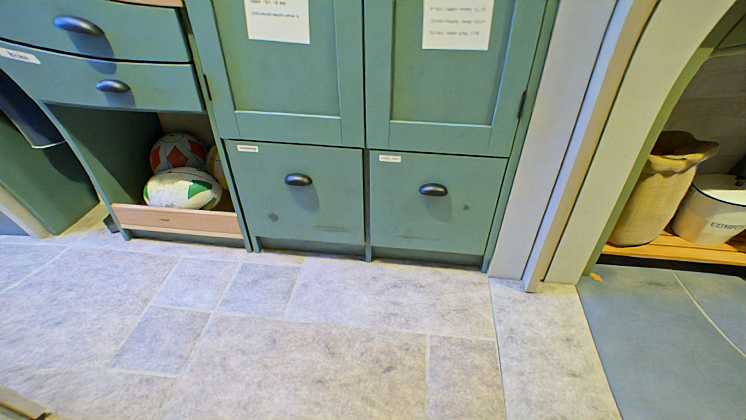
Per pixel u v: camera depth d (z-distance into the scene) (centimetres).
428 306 123.6
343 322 118.3
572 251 122.5
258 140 109.7
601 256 143.1
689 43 82.6
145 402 97.6
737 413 101.4
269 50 93.0
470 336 115.4
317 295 126.3
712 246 135.8
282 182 116.9
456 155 105.3
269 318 119.1
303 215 124.4
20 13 94.6
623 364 108.3
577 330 117.4
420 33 87.2
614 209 116.4
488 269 133.3
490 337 115.2
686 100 132.5
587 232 117.1
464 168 107.4
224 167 118.1
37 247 141.5
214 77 97.8
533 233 119.5
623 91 89.7
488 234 121.6
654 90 88.8
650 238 133.1
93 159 125.0
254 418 95.2
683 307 124.8
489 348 112.3
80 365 105.8
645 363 108.7
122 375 103.2
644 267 138.8
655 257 132.8
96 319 117.0
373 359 108.9
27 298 123.9
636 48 83.8
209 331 114.8
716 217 127.9
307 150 108.9
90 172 124.8
